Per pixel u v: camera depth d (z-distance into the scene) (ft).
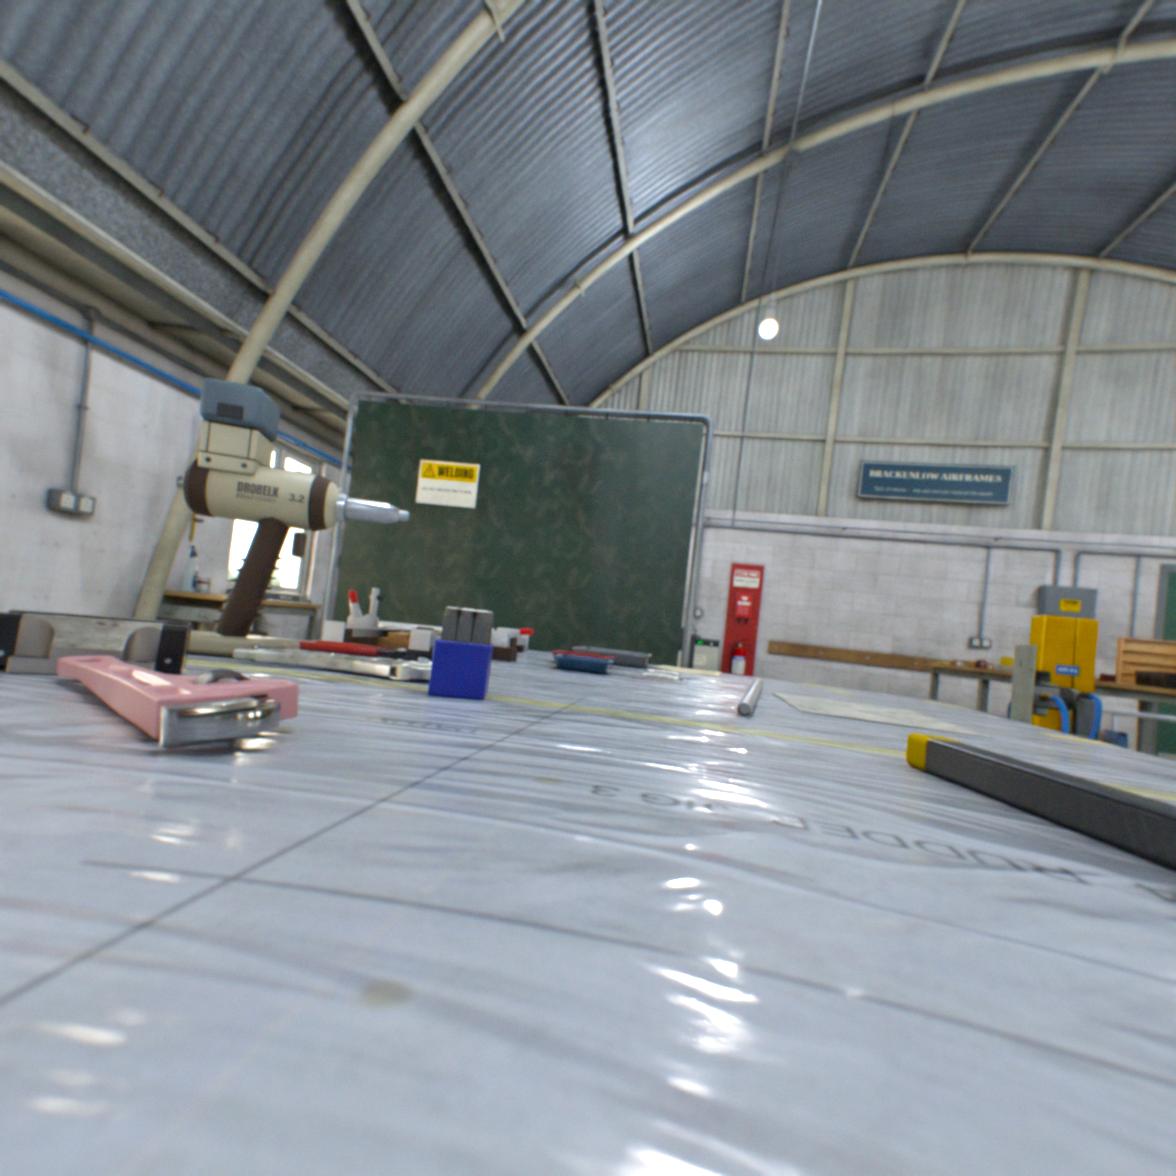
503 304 18.859
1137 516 25.158
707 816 0.981
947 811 1.247
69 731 1.139
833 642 25.981
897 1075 0.448
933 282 26.610
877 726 2.661
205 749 1.080
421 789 0.953
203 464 2.545
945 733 2.736
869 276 26.975
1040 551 25.162
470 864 0.691
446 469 11.124
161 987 0.455
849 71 18.126
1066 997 0.597
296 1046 0.405
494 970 0.498
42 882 0.595
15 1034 0.412
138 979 0.462
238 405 2.553
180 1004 0.438
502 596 10.906
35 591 11.188
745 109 17.973
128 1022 0.421
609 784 1.106
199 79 10.095
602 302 22.427
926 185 22.856
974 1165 0.388
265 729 1.098
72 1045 0.403
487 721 1.622
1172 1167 0.424
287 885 0.608
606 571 10.647
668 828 0.896
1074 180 22.706
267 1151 0.337
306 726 1.335
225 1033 0.413
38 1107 0.362
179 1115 0.356
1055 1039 0.528
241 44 10.236
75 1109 0.360
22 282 10.745
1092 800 1.205
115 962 0.481
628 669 4.596
